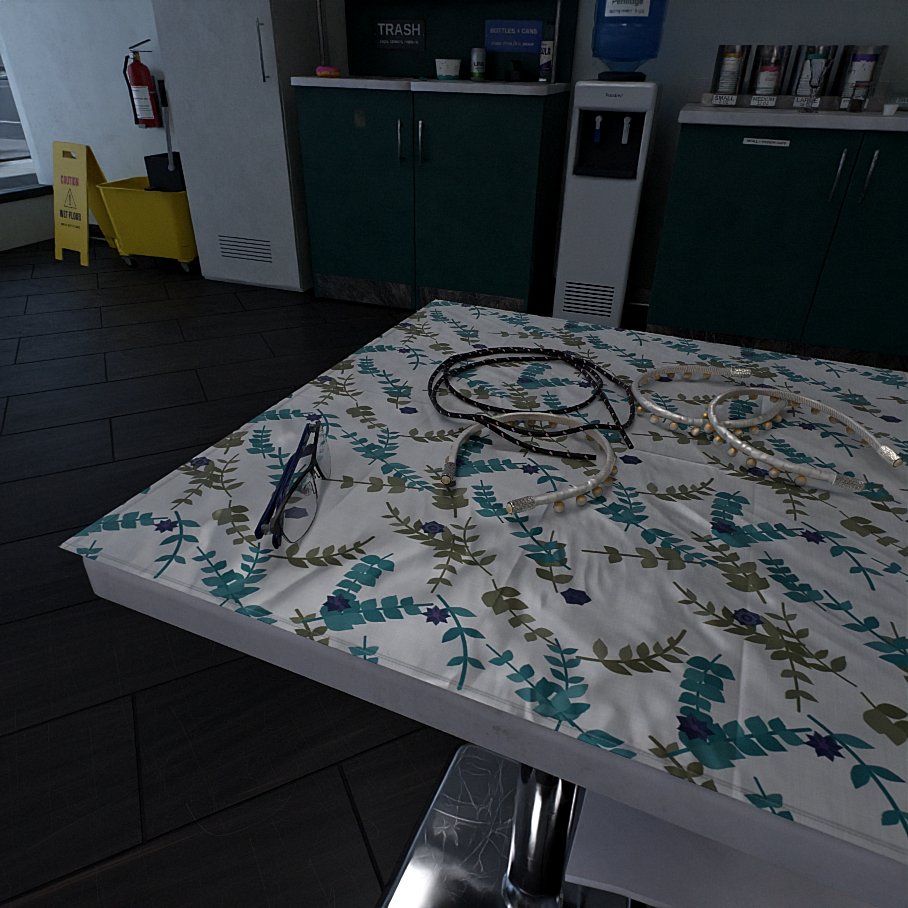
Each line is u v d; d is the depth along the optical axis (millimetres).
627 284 2882
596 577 420
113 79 3679
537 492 501
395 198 2929
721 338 2762
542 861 838
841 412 583
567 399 641
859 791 301
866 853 285
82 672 1296
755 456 527
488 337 780
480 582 414
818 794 299
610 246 2785
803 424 606
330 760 1144
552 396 646
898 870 282
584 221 2771
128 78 3647
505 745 348
